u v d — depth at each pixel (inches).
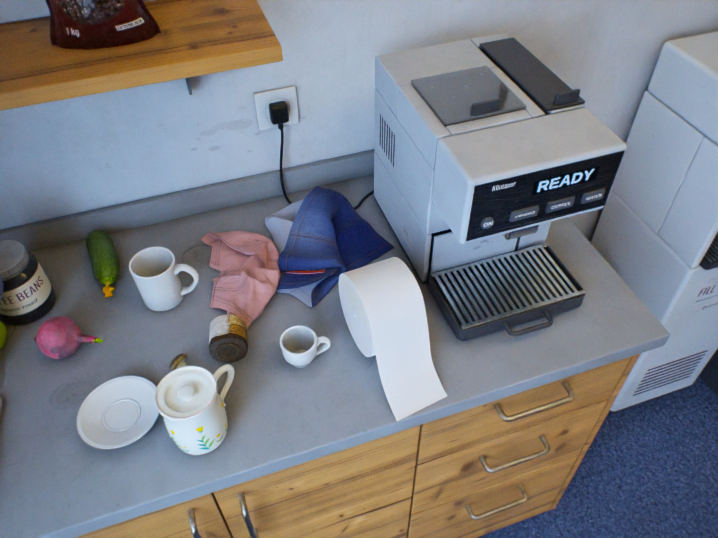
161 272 45.24
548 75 40.10
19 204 46.30
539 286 44.72
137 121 44.81
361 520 49.91
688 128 54.31
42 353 41.82
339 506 46.43
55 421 38.19
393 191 46.36
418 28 47.11
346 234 48.91
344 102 49.54
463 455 47.51
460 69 41.25
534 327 41.12
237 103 46.46
